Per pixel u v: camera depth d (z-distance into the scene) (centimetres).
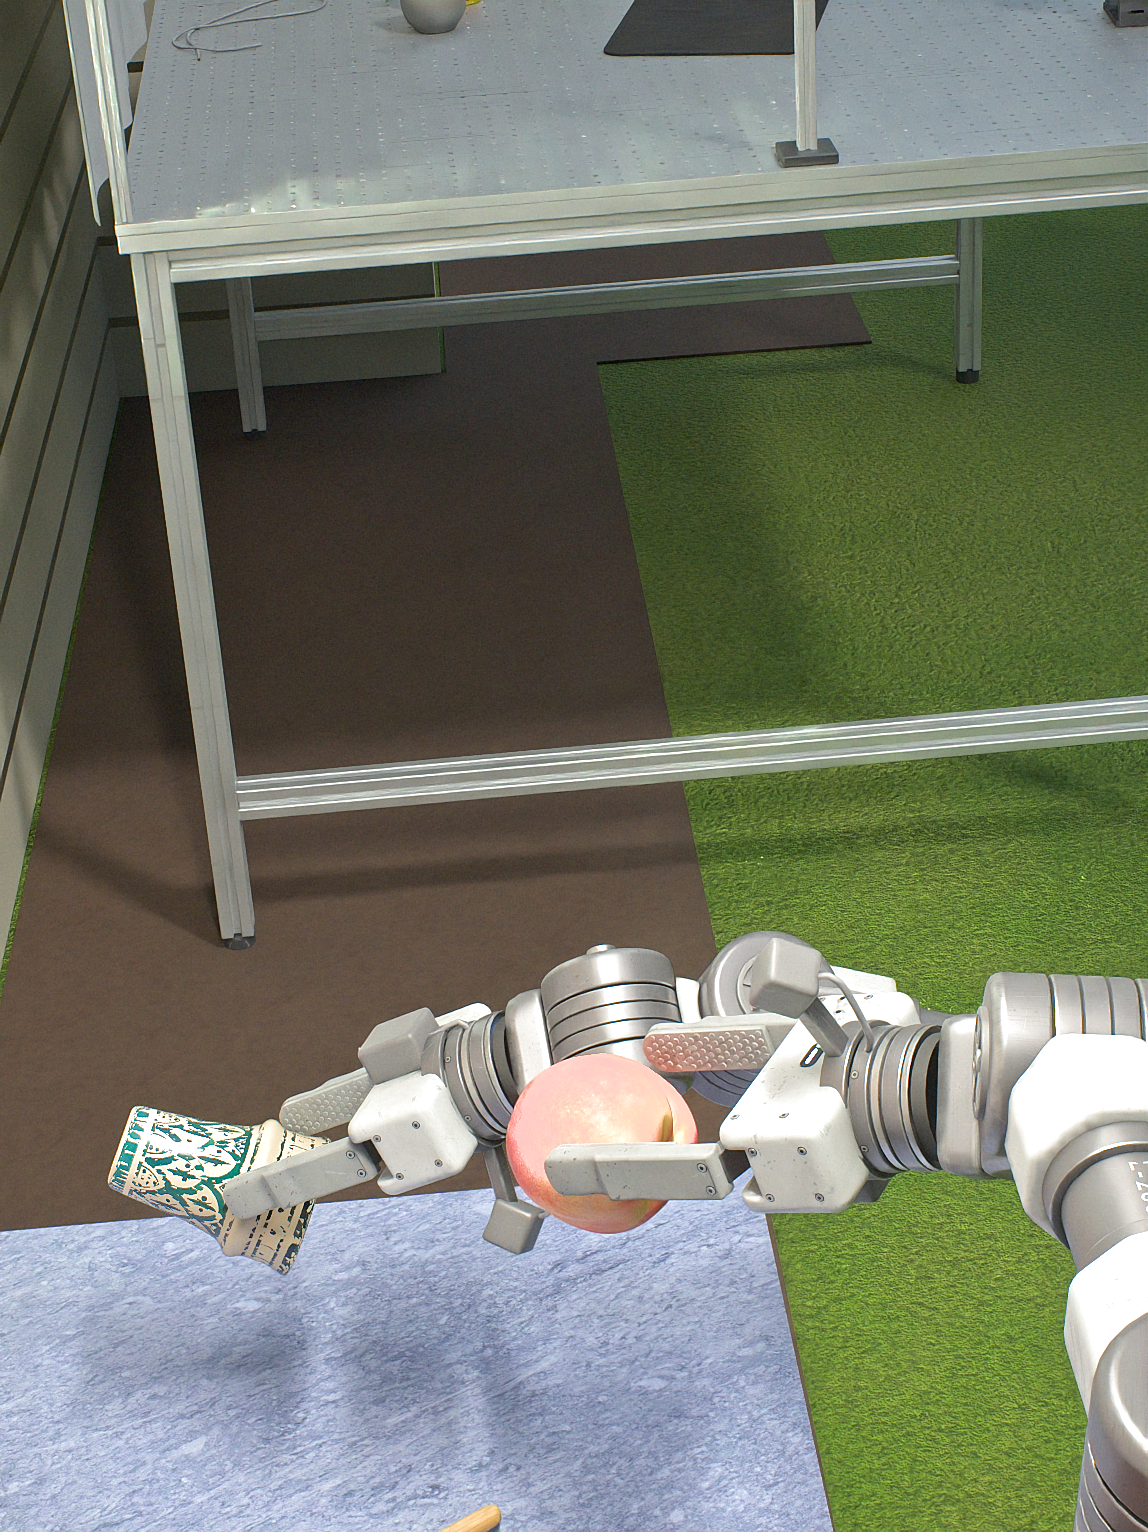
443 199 303.0
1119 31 346.6
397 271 506.4
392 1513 159.9
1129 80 327.6
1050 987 112.2
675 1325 172.7
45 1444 166.6
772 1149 121.9
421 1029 150.4
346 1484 162.2
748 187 305.2
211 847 338.8
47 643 404.6
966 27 352.4
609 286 486.1
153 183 314.0
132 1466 164.5
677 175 305.5
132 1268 180.6
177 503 318.8
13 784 366.1
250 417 489.8
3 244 393.4
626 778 339.0
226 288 478.3
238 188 310.5
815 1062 125.1
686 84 336.9
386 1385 169.4
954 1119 121.3
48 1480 163.9
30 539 396.6
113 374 508.2
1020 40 345.6
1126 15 347.3
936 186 306.9
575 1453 163.3
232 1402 168.9
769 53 346.2
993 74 333.1
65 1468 164.7
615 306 485.2
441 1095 147.6
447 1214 183.6
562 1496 160.3
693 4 369.0
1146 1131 105.0
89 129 309.6
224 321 508.8
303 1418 167.3
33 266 420.3
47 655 403.7
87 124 308.1
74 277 465.5
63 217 457.9
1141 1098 105.6
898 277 487.9
